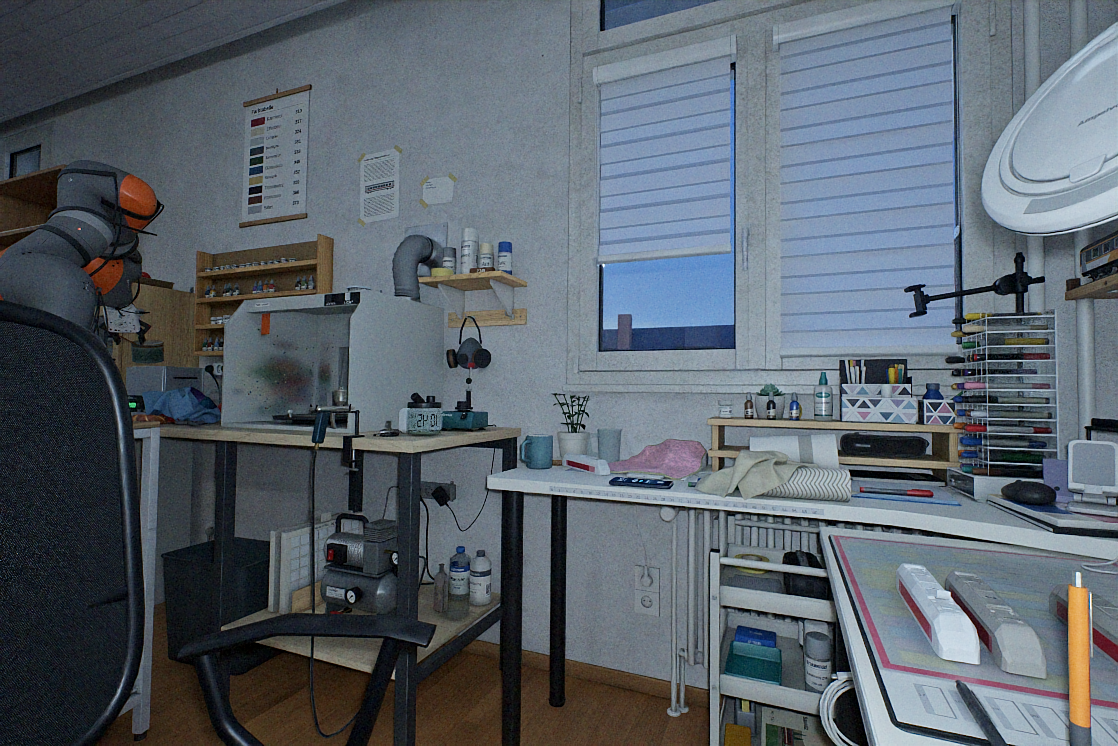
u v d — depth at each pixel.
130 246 1.789
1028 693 0.462
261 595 1.901
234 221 2.612
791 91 1.616
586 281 1.879
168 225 2.806
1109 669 0.505
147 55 2.646
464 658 1.975
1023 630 0.506
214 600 1.647
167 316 2.538
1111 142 0.425
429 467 2.123
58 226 1.444
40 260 1.348
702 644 1.701
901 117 1.508
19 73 2.808
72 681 0.601
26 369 0.587
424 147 2.188
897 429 1.346
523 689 1.774
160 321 2.509
